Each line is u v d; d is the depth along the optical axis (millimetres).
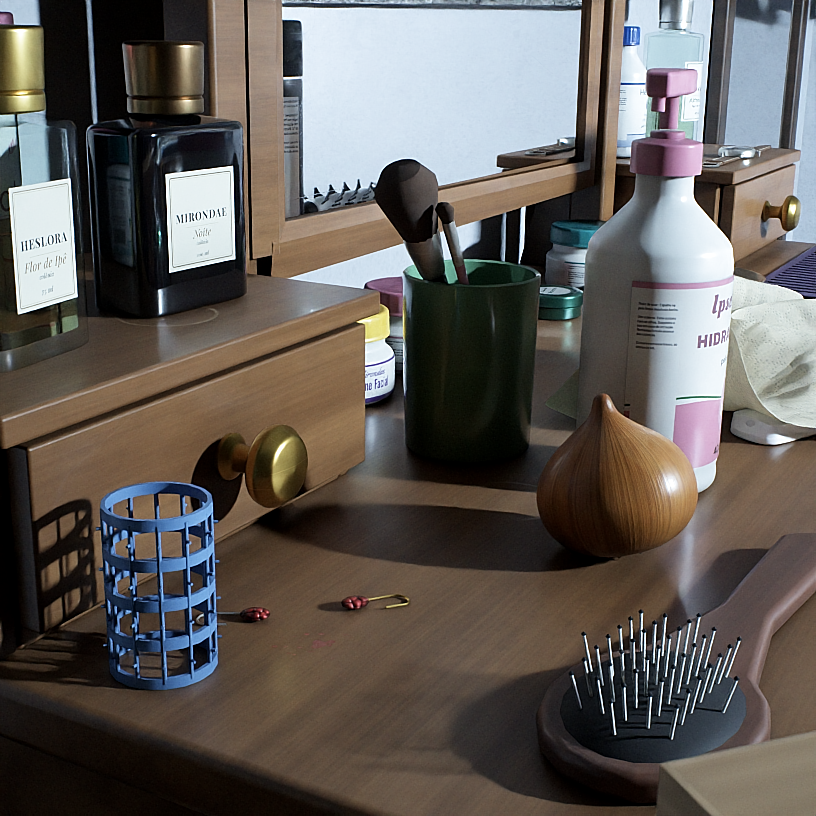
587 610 506
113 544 451
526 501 619
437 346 651
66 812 468
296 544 565
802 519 601
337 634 484
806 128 2163
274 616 497
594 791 383
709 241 593
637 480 523
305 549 560
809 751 152
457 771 397
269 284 632
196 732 416
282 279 644
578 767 386
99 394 460
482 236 1165
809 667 464
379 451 686
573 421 742
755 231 1221
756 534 583
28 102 460
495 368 652
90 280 635
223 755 405
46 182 475
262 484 511
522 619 498
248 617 490
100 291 565
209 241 574
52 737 438
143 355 499
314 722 423
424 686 447
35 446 438
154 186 542
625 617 501
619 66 1134
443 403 659
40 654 465
